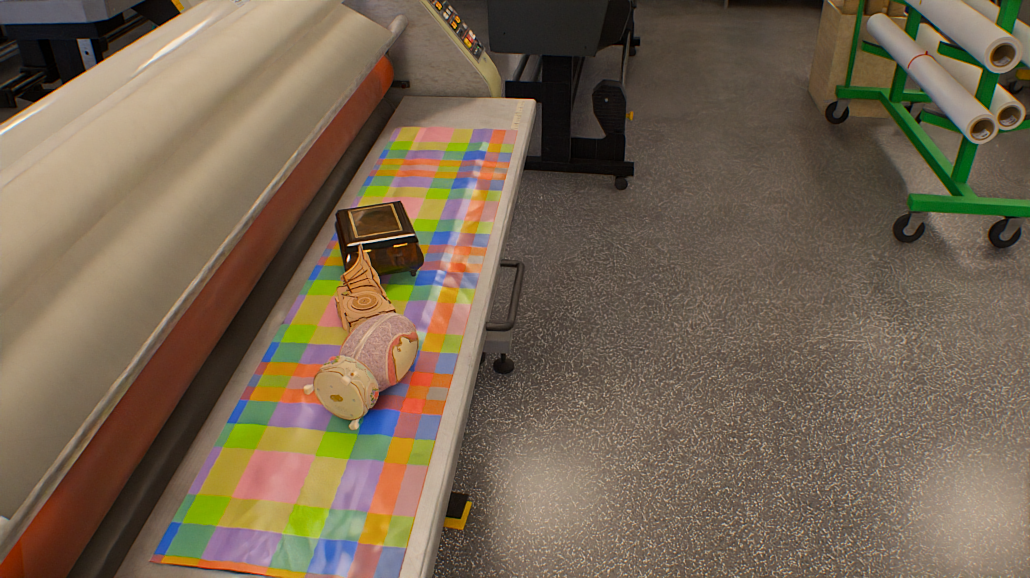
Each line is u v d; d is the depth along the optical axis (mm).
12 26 3055
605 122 3502
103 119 885
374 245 1223
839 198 3449
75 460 709
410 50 1938
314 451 960
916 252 3068
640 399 2378
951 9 2949
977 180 3605
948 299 2796
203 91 1054
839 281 2899
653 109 4320
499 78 2087
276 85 1340
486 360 2538
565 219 3298
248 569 813
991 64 2651
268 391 1050
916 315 2717
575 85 4103
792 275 2935
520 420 2308
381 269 1237
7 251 701
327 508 887
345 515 876
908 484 2075
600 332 2656
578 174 3649
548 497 2065
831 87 4181
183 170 1057
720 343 2600
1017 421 2265
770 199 3440
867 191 3506
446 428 996
